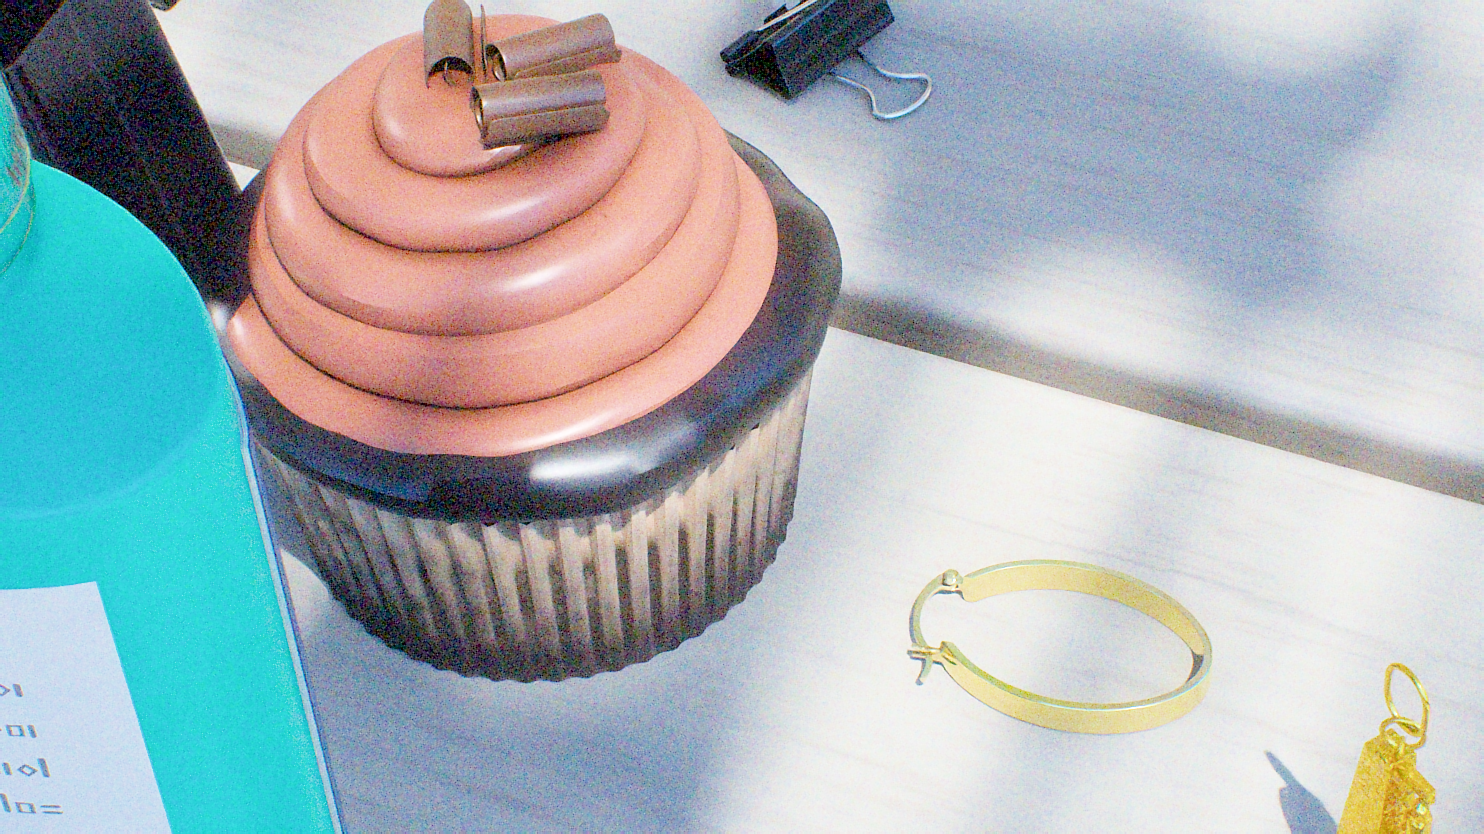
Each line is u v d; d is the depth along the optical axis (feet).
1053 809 1.130
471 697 1.179
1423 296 1.287
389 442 1.094
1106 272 1.306
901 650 1.182
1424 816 1.028
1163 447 1.241
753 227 1.141
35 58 1.151
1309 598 1.187
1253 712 1.153
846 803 1.137
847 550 1.215
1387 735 1.022
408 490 1.088
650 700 1.173
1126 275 1.305
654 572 1.151
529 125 1.071
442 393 1.089
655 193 1.094
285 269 1.118
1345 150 1.346
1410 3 1.406
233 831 0.757
